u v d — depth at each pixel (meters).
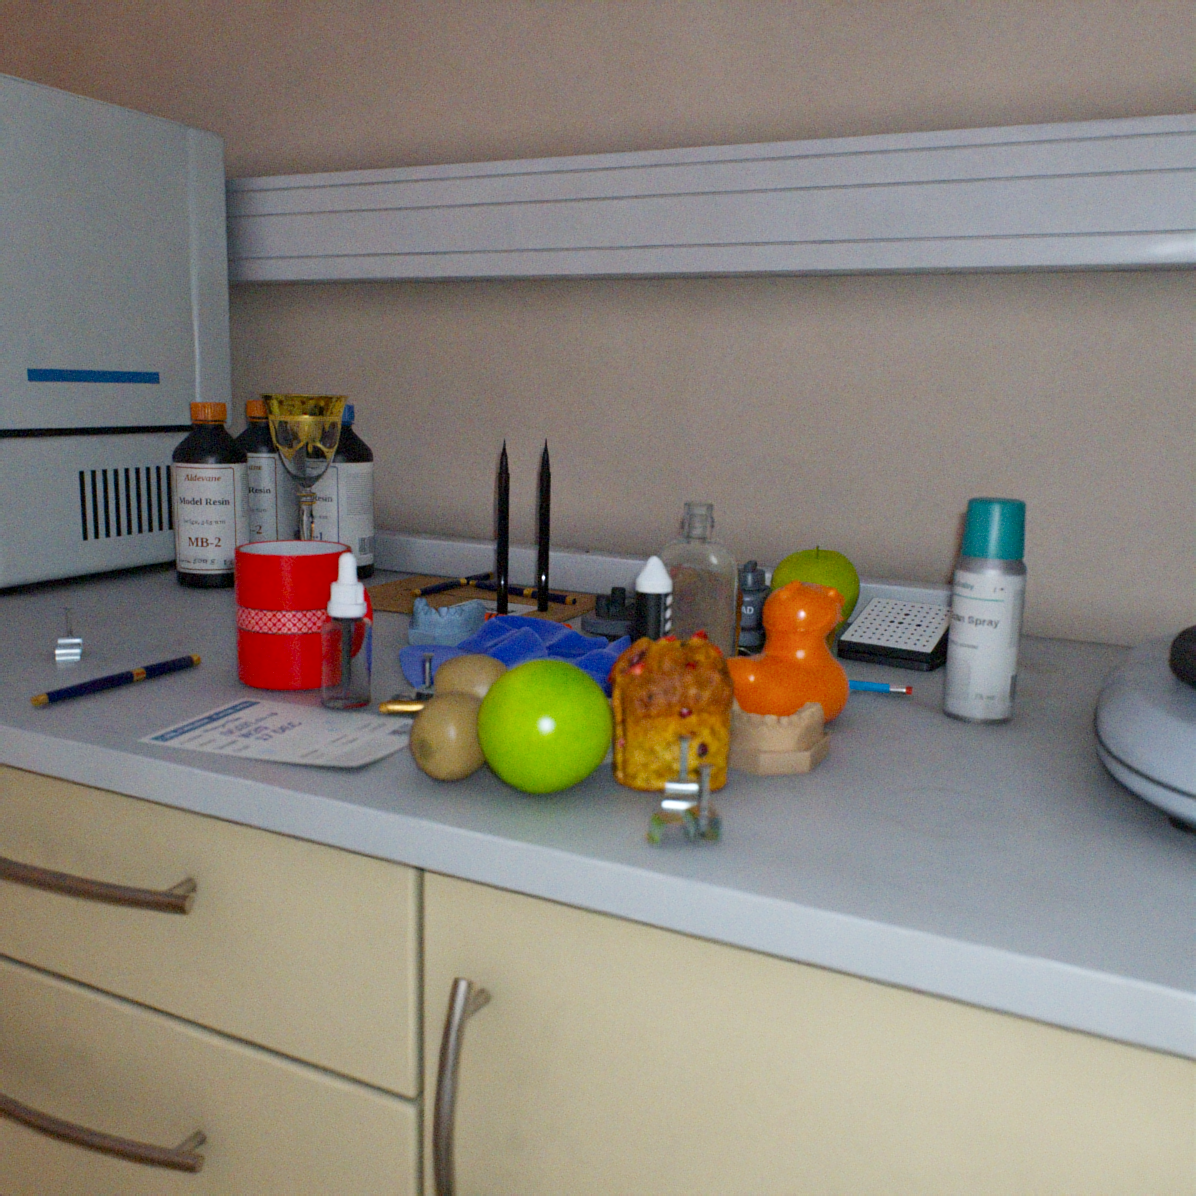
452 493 1.317
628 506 1.221
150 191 1.196
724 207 1.065
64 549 1.146
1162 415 0.986
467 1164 0.621
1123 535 1.013
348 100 1.297
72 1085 0.763
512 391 1.262
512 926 0.583
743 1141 0.543
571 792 0.616
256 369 1.415
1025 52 0.989
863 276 1.078
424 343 1.302
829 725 0.753
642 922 0.549
